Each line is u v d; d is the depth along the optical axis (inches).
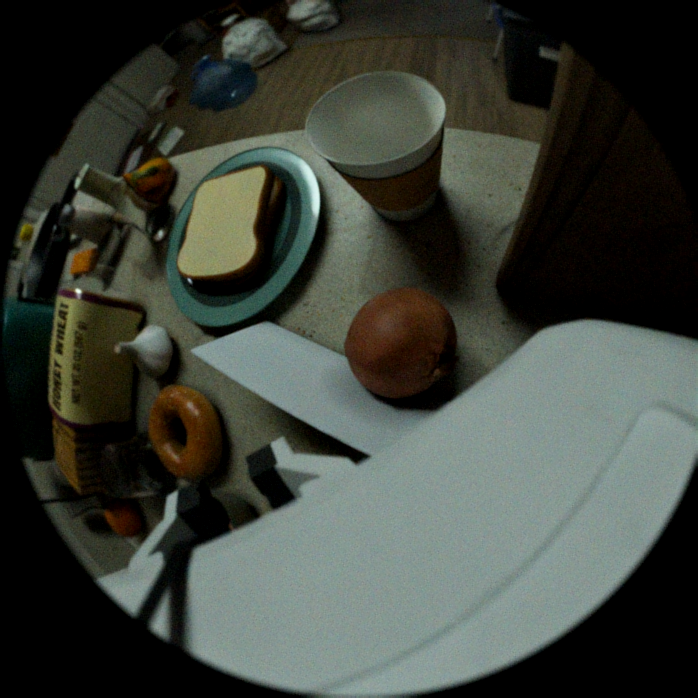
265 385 8.02
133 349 10.99
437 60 49.68
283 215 11.75
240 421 11.64
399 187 7.76
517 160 9.63
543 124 42.55
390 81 6.95
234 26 48.74
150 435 11.31
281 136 12.65
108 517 11.61
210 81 71.14
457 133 10.36
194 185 13.95
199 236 11.47
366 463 2.25
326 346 10.94
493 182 9.84
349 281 10.94
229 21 47.77
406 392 8.12
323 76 57.13
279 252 11.20
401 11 54.59
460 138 10.31
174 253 12.87
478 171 10.02
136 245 14.96
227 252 10.89
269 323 11.42
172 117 73.77
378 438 7.29
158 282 13.85
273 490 3.31
